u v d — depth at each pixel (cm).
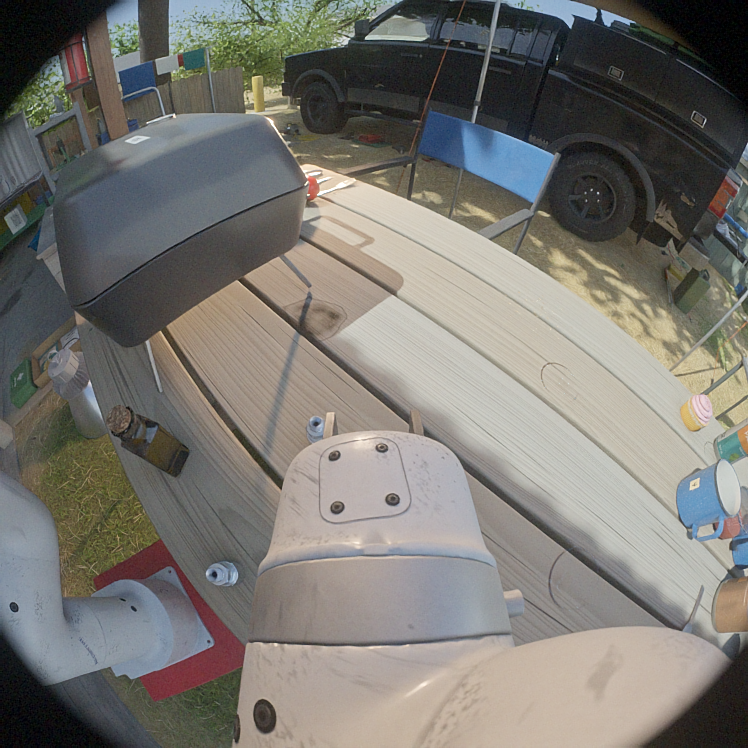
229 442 30.3
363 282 45.8
